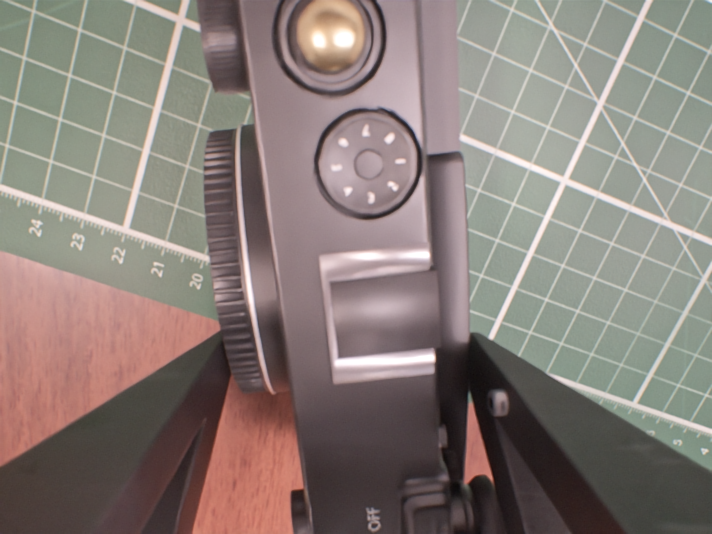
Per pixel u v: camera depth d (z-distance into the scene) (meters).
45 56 0.140
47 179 0.149
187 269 0.159
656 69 0.153
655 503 0.072
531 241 0.165
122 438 0.082
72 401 0.171
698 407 0.187
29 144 0.146
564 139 0.156
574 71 0.151
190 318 0.166
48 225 0.152
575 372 0.179
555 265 0.167
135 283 0.159
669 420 0.187
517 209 0.161
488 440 0.113
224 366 0.117
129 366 0.170
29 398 0.170
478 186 0.158
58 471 0.075
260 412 0.178
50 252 0.155
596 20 0.148
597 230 0.165
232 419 0.178
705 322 0.177
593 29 0.148
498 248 0.164
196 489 0.105
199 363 0.104
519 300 0.170
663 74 0.153
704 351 0.180
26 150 0.146
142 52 0.141
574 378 0.180
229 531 0.190
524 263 0.167
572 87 0.152
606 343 0.177
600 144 0.158
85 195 0.151
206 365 0.104
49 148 0.146
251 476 0.184
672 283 0.172
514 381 0.100
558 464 0.084
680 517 0.070
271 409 0.178
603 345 0.177
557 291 0.170
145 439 0.082
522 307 0.171
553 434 0.086
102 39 0.140
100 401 0.172
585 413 0.091
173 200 0.153
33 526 0.066
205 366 0.104
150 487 0.082
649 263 0.170
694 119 0.158
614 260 0.168
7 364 0.166
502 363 0.107
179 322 0.167
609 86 0.153
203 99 0.146
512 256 0.166
